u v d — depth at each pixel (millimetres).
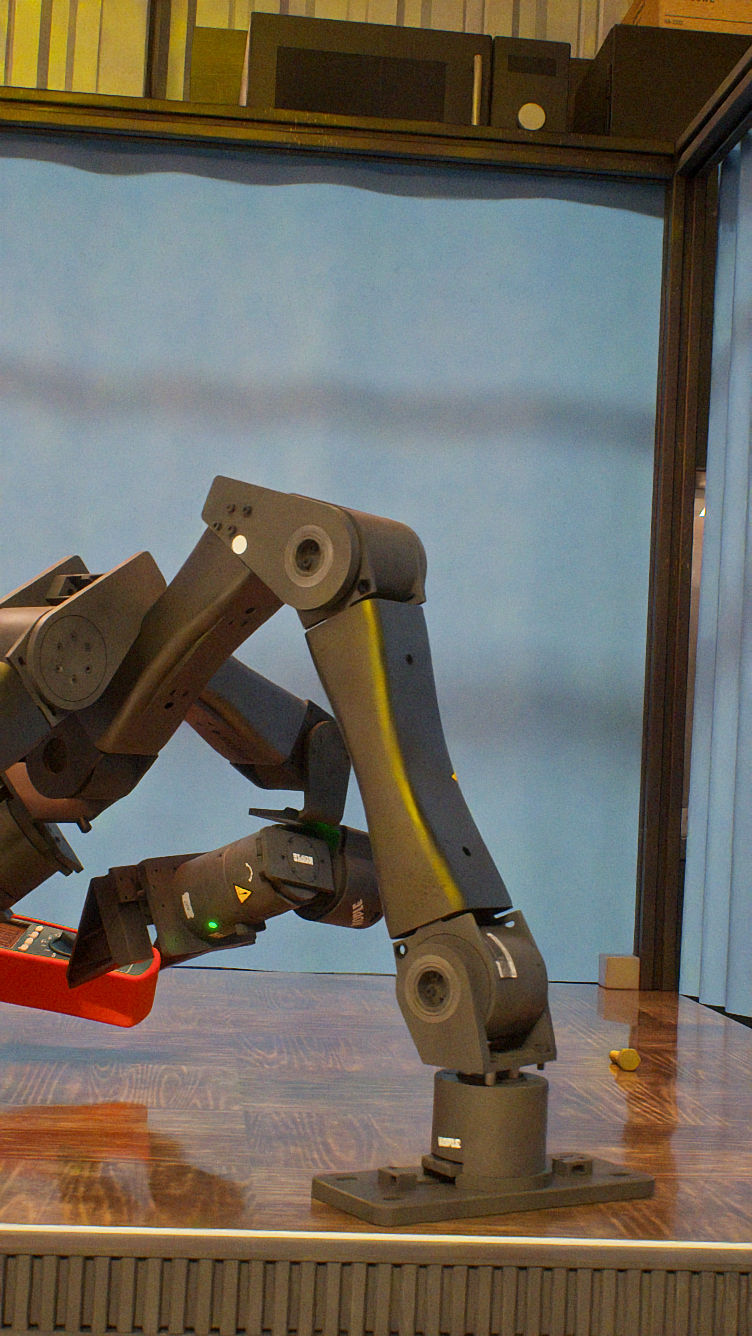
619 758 2114
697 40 2771
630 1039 1645
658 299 2148
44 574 1190
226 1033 1559
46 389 2063
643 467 2136
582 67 3120
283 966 2042
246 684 1246
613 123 2753
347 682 1058
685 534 2066
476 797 2083
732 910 1880
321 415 2086
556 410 2110
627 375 2133
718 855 1941
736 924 1873
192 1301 879
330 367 2090
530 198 2123
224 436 2088
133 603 1156
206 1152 1083
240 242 2101
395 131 2058
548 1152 1132
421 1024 995
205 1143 1108
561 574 2104
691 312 2080
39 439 2059
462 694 2091
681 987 2019
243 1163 1058
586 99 2952
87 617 1127
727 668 1951
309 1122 1189
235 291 2097
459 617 2097
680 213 2084
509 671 2089
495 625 2094
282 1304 880
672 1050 1590
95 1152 1068
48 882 2051
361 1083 1346
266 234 2103
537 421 2106
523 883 2076
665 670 2057
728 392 1987
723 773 1945
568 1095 1339
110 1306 875
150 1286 874
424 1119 1219
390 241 2116
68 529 2069
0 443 2050
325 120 2049
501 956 999
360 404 2099
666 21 2786
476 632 2095
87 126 2023
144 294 2081
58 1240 882
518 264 2118
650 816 2047
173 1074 1344
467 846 1039
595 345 2125
